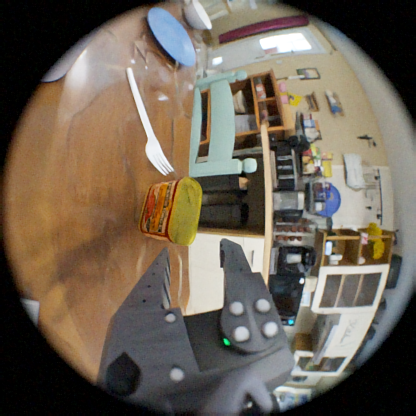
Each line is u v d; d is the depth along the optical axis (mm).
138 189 205
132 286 182
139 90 180
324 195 973
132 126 183
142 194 213
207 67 1853
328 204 1125
